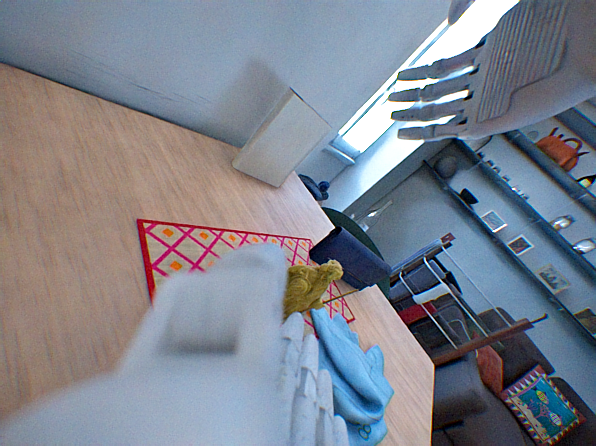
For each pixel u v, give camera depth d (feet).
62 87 1.147
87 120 1.127
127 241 0.893
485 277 7.905
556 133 6.865
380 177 6.718
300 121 1.742
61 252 0.728
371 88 2.781
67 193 0.850
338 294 1.726
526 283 7.401
